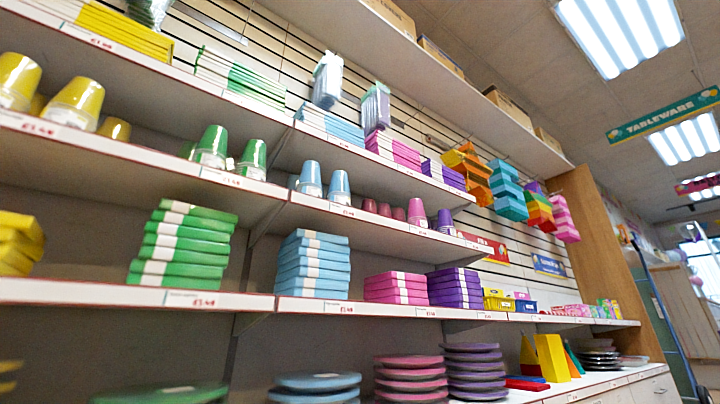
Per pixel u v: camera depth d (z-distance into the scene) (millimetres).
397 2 2198
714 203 5665
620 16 2229
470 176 1710
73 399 636
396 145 1232
